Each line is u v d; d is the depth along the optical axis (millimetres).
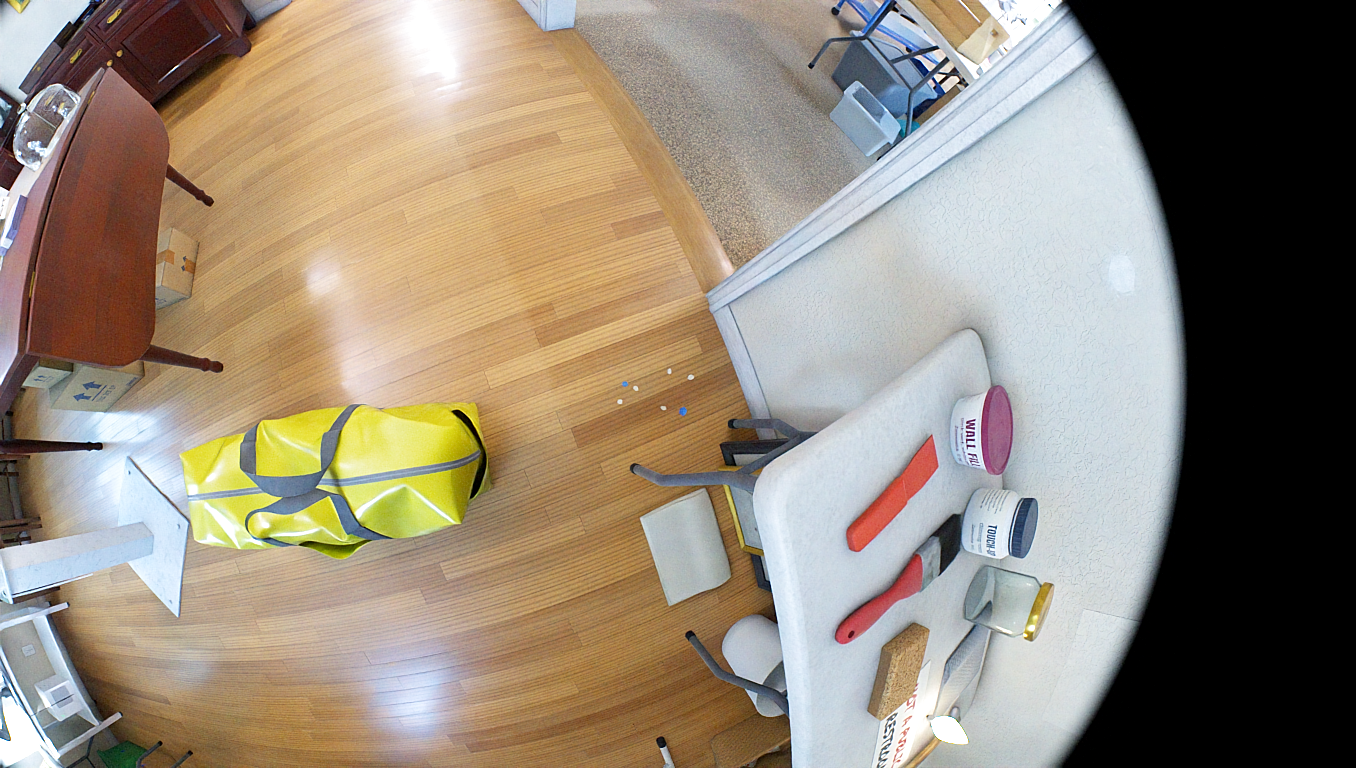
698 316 1019
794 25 1228
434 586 936
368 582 933
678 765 852
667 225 1048
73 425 961
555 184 1060
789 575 239
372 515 659
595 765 858
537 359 1003
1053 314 145
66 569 472
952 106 179
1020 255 176
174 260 917
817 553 239
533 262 1031
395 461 641
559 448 979
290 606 917
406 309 1016
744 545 930
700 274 1028
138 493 929
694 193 1063
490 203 1051
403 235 1040
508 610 930
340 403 987
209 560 924
